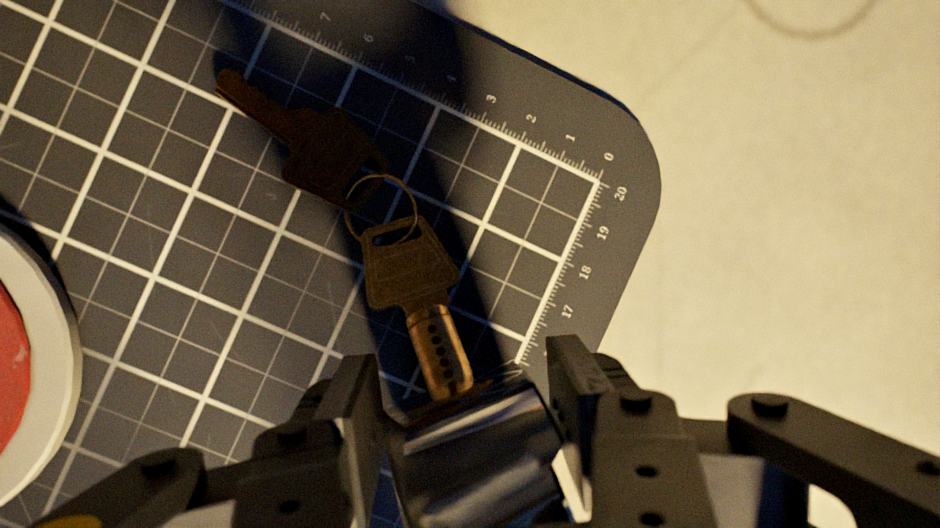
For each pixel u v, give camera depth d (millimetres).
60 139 168
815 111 195
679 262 192
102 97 169
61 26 167
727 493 92
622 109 186
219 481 97
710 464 92
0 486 163
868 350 200
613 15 187
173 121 172
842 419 88
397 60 178
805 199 196
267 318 176
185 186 173
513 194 183
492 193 182
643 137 187
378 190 179
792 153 195
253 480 76
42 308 163
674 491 66
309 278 177
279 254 176
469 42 180
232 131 173
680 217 191
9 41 166
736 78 192
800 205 196
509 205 183
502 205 183
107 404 172
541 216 184
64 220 169
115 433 173
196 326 174
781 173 195
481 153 182
